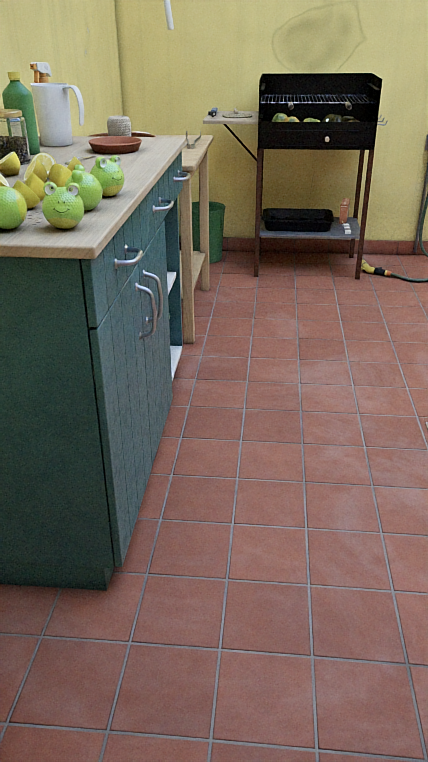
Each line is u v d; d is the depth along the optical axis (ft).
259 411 7.391
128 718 4.149
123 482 4.825
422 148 11.433
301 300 10.348
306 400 7.600
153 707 4.212
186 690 4.316
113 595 5.027
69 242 3.691
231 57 11.010
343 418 7.252
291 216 11.601
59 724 4.119
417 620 4.809
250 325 9.503
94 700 4.258
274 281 11.117
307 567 5.280
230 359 8.542
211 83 11.233
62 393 4.183
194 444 6.816
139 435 5.354
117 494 4.646
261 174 11.605
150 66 11.194
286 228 11.062
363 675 4.411
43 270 3.774
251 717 4.150
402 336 9.140
